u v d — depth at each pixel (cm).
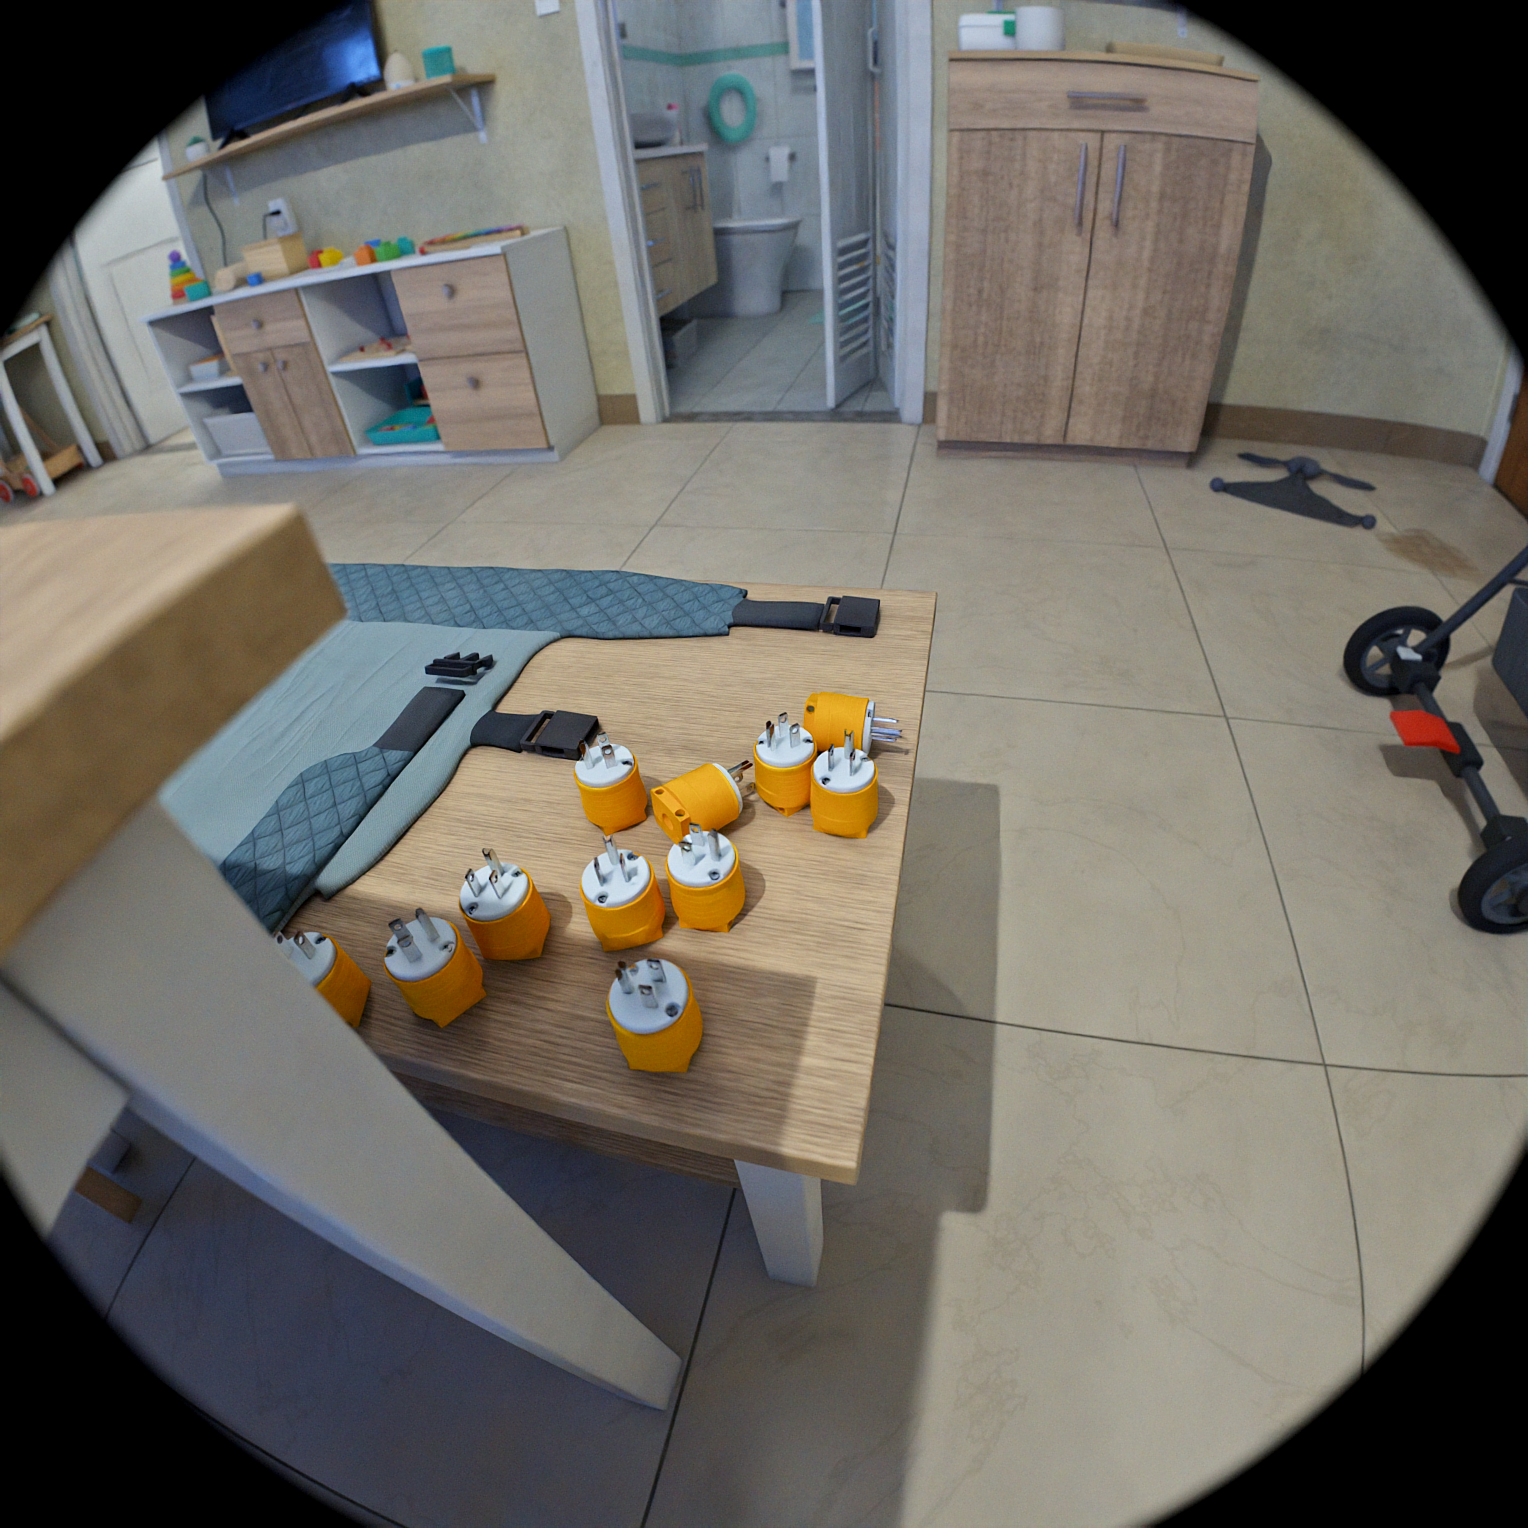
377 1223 21.1
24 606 10.9
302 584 12.8
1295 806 100.8
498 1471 53.6
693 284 291.8
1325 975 81.1
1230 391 198.4
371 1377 59.1
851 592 65.4
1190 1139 69.8
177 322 231.0
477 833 46.9
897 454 209.5
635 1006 32.2
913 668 56.3
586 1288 37.7
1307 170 156.2
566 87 185.5
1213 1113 71.4
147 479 276.3
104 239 265.7
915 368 216.4
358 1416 56.5
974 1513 49.3
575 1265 36.1
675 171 260.0
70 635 9.7
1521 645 89.0
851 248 224.5
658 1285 64.8
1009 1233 65.6
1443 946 81.5
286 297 204.3
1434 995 77.0
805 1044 34.8
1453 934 82.5
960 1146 72.1
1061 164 149.8
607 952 39.5
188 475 270.4
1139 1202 66.1
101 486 281.5
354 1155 20.1
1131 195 150.1
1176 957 85.4
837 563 163.7
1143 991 82.6
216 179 217.7
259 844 46.0
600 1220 69.5
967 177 156.4
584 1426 56.3
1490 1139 63.5
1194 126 137.0
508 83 187.0
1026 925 90.8
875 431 225.2
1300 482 176.9
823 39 174.7
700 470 212.0
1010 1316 60.4
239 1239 68.4
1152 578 149.3
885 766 48.5
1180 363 170.6
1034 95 141.9
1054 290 167.7
